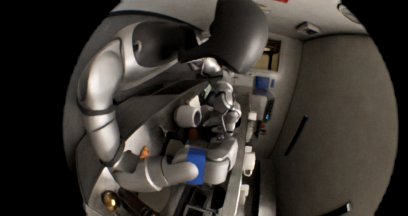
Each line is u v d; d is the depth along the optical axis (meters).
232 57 0.102
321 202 0.782
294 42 1.575
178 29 0.095
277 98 2.590
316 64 1.242
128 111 0.446
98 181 0.089
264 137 3.491
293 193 1.613
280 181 2.439
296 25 0.856
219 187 0.407
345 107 0.715
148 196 0.322
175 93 0.998
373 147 0.241
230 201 0.245
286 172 2.239
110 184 0.139
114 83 0.068
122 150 0.107
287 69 2.060
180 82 1.037
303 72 1.793
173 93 0.964
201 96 0.847
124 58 0.069
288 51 1.772
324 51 0.899
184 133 0.443
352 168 0.490
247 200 2.880
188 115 0.508
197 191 2.744
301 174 1.568
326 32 0.569
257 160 4.279
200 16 0.942
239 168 0.339
